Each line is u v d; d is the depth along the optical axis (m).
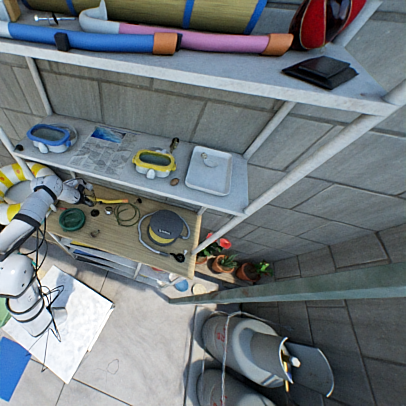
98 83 0.616
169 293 1.532
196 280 1.595
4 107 0.858
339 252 0.884
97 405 1.161
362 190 0.636
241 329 0.955
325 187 0.670
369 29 0.354
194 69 0.281
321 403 0.771
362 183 0.613
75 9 0.419
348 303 0.785
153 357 1.299
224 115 0.571
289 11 0.367
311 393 0.818
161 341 1.351
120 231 0.982
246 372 0.875
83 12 0.355
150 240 0.958
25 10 0.456
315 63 0.268
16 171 1.083
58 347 0.850
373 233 0.775
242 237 1.152
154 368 1.266
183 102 0.578
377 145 0.509
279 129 0.555
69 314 0.924
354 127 0.272
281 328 1.066
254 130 0.580
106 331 1.376
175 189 0.560
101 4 0.368
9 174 1.072
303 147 0.576
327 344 0.815
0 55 0.642
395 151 0.507
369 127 0.263
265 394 1.038
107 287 1.546
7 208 0.919
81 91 0.659
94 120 0.749
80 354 0.838
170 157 0.569
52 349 0.846
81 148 0.655
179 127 0.654
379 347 0.655
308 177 0.662
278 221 0.910
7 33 0.322
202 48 0.315
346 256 0.849
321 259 0.960
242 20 0.348
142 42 0.292
